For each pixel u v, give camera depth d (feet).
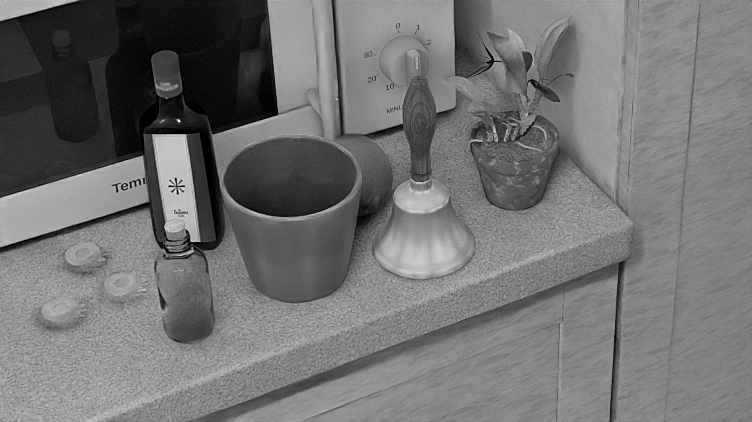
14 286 4.442
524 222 4.560
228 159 4.306
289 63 4.557
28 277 4.468
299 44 4.536
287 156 4.396
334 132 4.567
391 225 4.424
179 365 4.183
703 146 4.599
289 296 4.317
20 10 4.124
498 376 4.742
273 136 4.373
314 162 4.393
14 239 4.494
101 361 4.206
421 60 4.650
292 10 4.465
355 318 4.290
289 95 4.617
